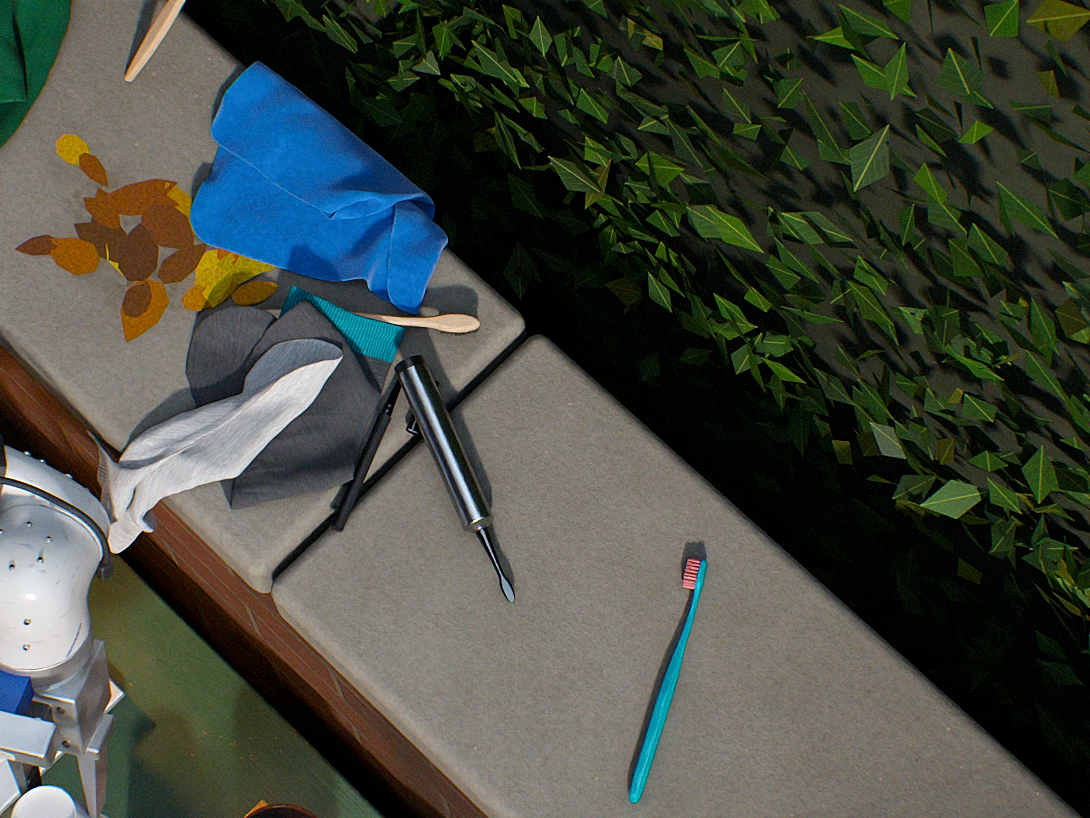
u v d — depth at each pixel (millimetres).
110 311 2223
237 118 2272
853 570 2524
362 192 2230
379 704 2119
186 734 2543
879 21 1698
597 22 2195
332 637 2122
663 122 2064
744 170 1969
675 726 2083
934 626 2485
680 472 2152
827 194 2096
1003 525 2119
